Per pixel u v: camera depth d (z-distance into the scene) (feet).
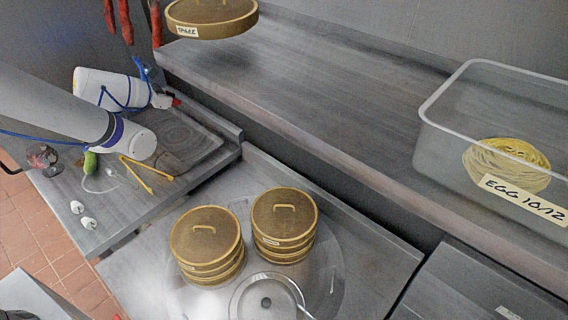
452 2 1.866
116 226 3.380
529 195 1.112
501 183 1.158
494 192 1.202
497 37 1.809
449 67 2.069
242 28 2.118
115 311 5.469
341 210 3.367
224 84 2.047
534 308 2.319
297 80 2.063
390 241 3.074
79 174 3.945
